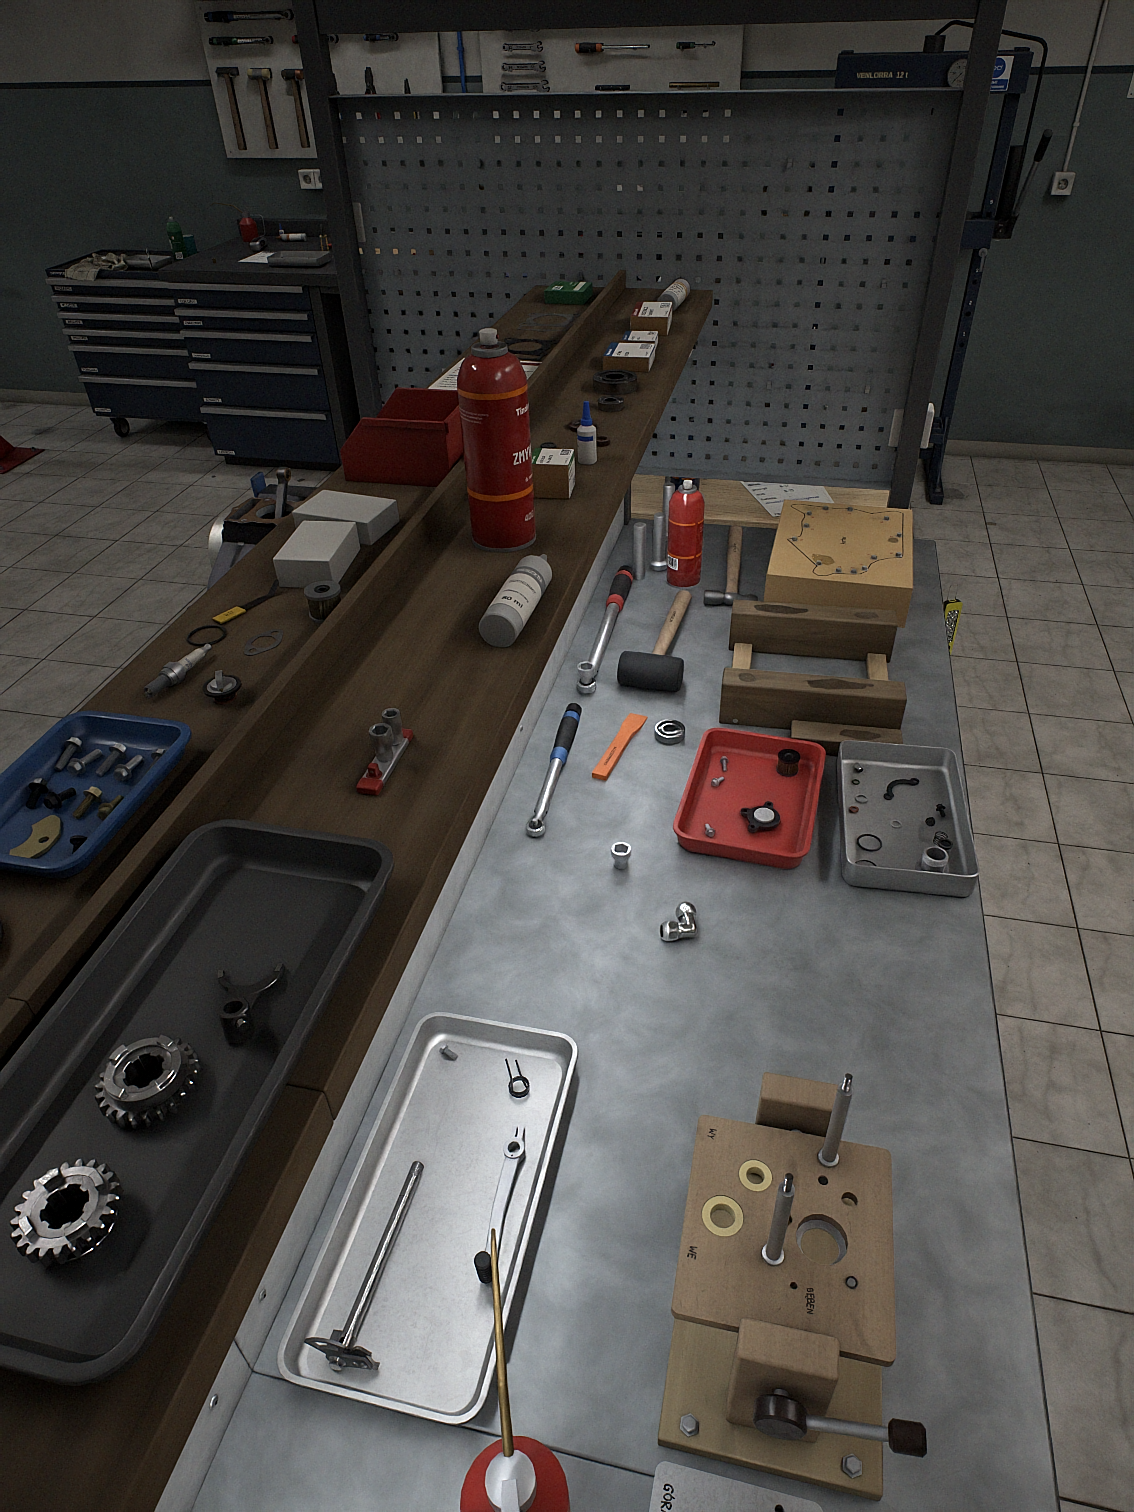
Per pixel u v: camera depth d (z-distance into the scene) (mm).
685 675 1620
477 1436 773
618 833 1321
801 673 1616
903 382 1882
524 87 4099
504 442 907
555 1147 965
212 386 4514
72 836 636
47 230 4997
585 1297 853
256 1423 784
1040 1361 807
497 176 1821
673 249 1830
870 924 1182
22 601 3761
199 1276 428
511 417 897
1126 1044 2081
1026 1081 2018
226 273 4144
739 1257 762
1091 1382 1584
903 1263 869
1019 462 4586
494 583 924
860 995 1100
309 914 591
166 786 697
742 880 1246
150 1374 398
